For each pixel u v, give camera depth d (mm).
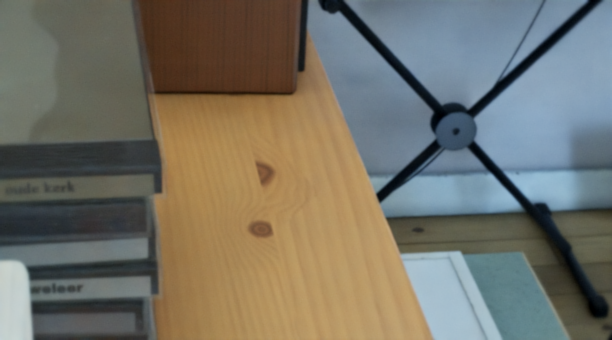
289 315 462
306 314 463
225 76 609
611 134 3259
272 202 530
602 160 3290
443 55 3085
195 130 581
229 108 602
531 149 3242
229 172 550
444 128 2855
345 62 3054
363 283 482
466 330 1487
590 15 3096
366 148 3168
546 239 3196
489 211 3285
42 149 359
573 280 3039
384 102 3118
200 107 601
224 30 599
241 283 478
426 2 3016
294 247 501
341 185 545
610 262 3117
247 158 561
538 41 3107
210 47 602
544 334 1547
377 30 3029
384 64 3072
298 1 596
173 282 476
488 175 3236
